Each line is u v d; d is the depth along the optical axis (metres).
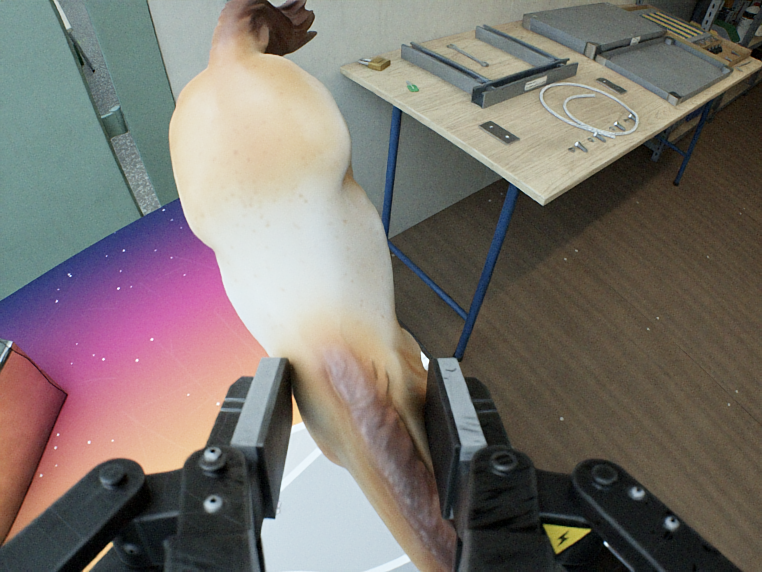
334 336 0.116
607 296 1.697
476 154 0.932
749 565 1.048
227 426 0.096
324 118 0.112
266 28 0.131
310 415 0.120
